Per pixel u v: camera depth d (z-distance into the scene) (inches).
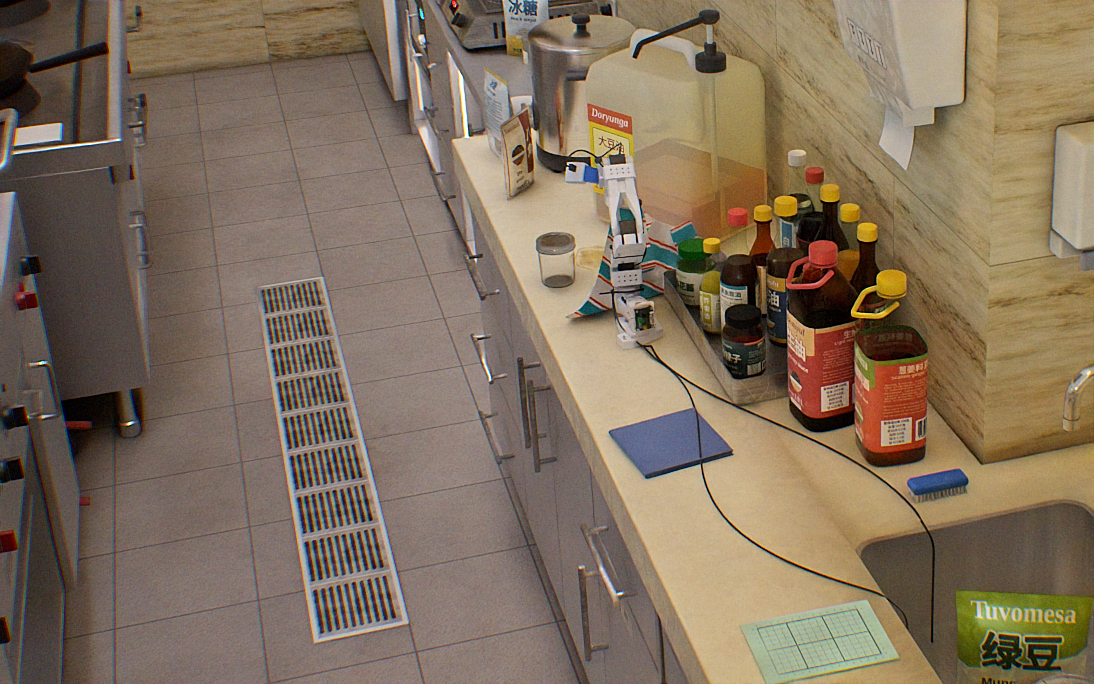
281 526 164.29
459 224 212.73
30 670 135.51
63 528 143.47
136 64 277.20
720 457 109.98
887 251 119.35
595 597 127.68
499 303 153.16
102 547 161.86
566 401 120.59
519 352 145.95
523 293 132.02
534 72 149.68
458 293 207.24
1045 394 108.35
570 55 146.60
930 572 104.84
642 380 119.12
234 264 215.77
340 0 283.32
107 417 183.10
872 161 119.48
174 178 240.87
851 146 123.05
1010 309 105.03
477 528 163.27
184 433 179.85
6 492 116.75
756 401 116.00
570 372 120.34
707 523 103.61
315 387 187.55
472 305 204.35
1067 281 105.54
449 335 197.79
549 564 148.01
